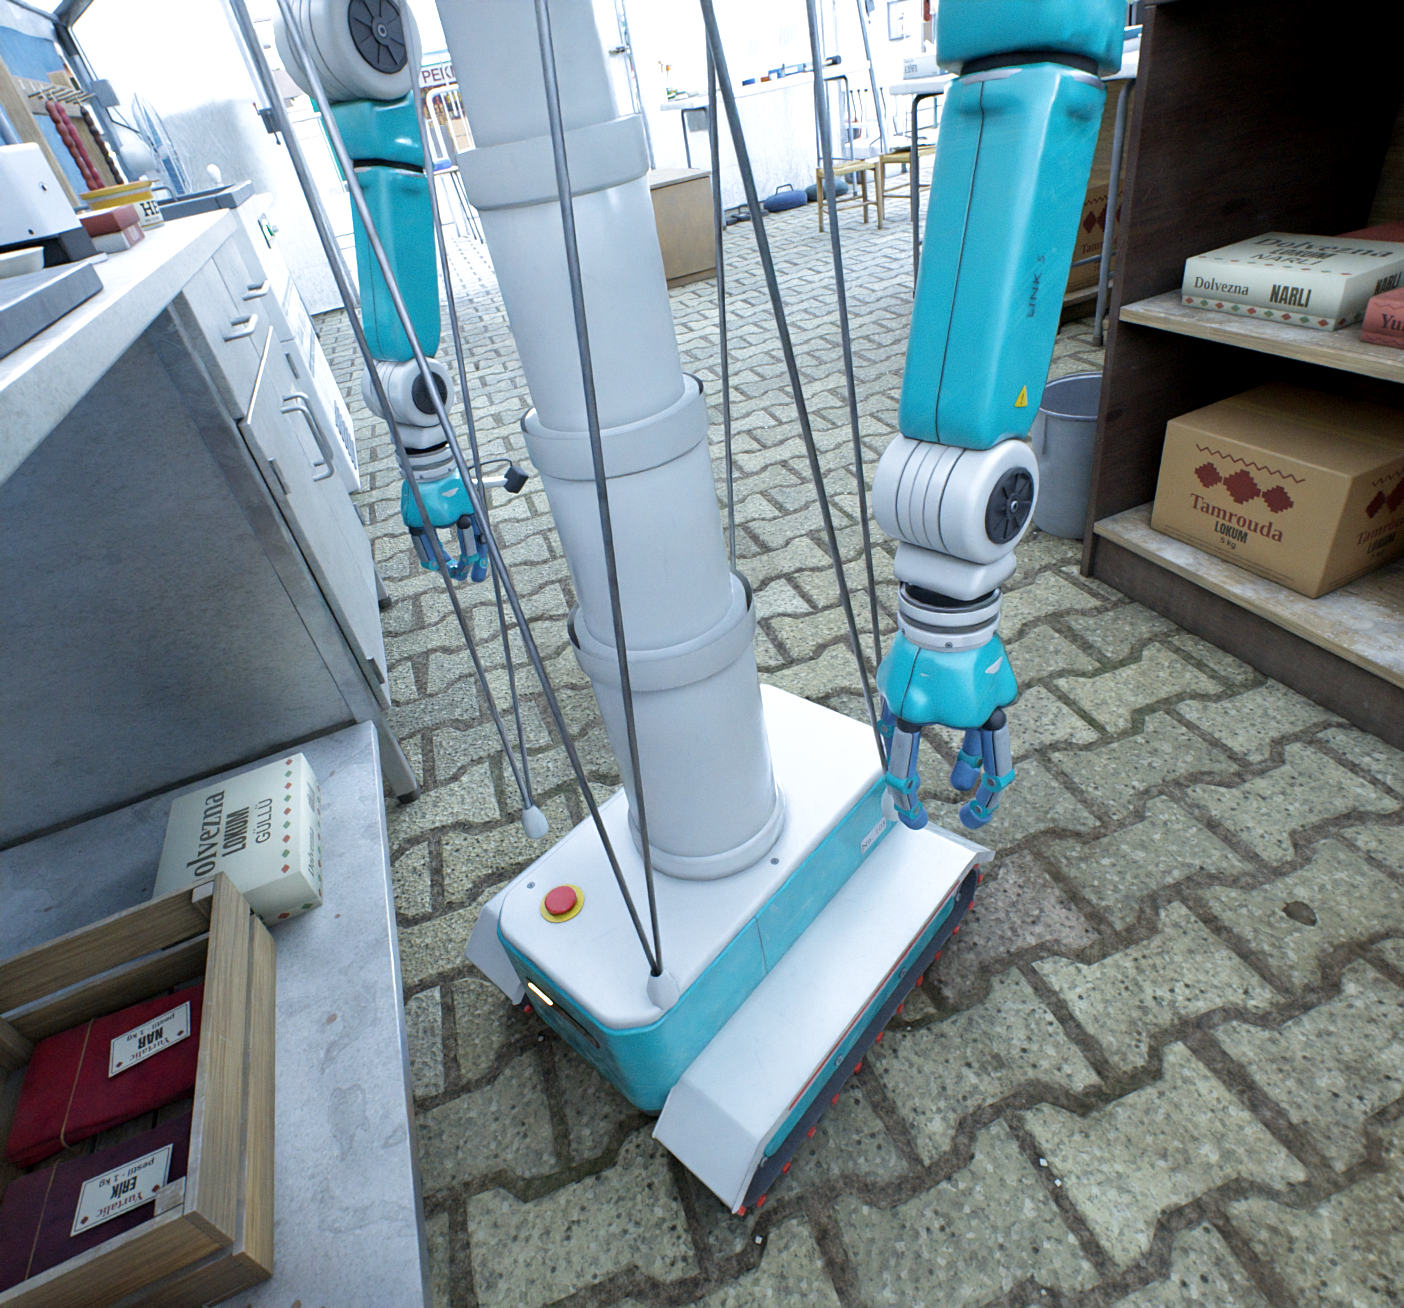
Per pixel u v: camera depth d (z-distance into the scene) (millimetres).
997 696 497
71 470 998
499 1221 850
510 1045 1010
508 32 474
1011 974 969
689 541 660
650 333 580
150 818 1186
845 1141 855
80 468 1000
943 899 913
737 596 748
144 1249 602
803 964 877
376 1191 716
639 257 555
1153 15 1085
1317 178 1312
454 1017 1053
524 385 3307
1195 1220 753
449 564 941
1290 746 1170
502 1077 975
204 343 1004
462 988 1084
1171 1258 734
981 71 369
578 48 490
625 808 957
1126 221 1231
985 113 374
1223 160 1233
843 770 946
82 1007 888
